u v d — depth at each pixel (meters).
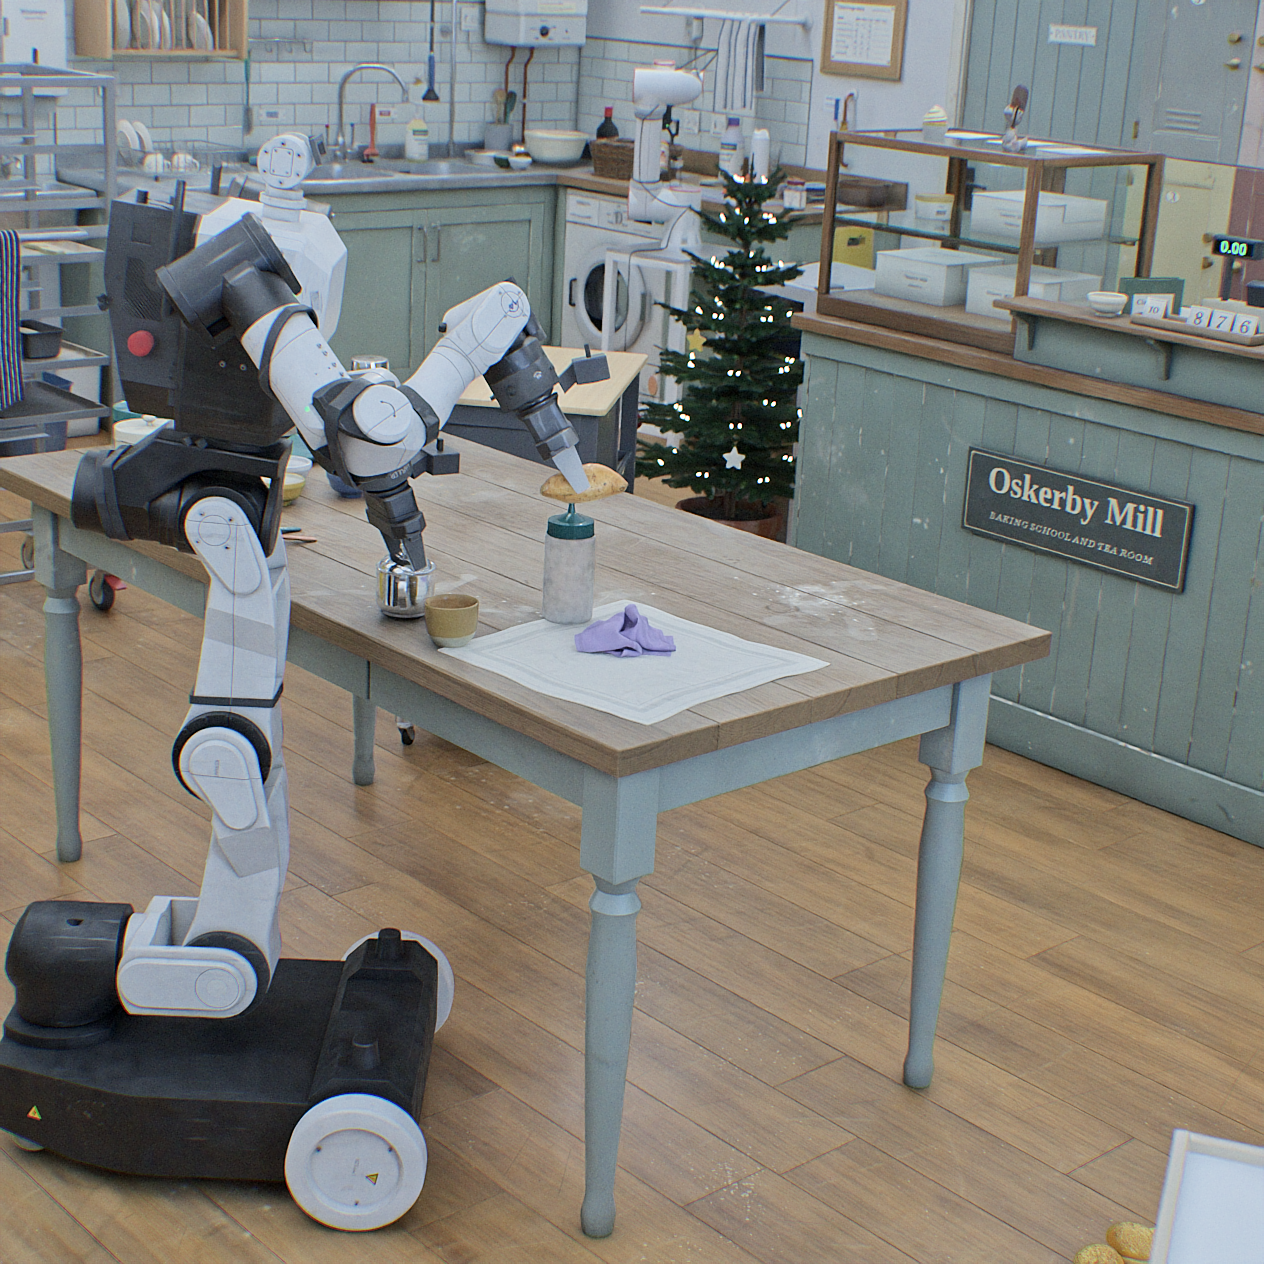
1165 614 4.687
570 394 4.697
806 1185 3.243
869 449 5.261
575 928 4.044
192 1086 3.101
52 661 4.072
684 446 6.212
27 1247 2.991
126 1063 3.153
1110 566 4.761
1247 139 6.212
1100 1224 3.184
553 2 8.610
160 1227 3.053
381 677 3.248
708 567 3.556
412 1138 3.023
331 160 8.419
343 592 3.318
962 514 5.056
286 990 3.394
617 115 8.996
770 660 3.106
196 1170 3.104
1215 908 4.280
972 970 3.962
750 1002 3.799
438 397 2.715
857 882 4.310
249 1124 3.082
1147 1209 3.229
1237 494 4.500
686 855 4.394
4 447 7.256
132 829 4.375
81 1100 3.098
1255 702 4.552
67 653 4.069
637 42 8.827
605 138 8.436
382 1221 3.060
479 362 2.764
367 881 4.195
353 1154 3.039
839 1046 3.661
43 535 3.998
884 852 4.461
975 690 3.317
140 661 5.362
